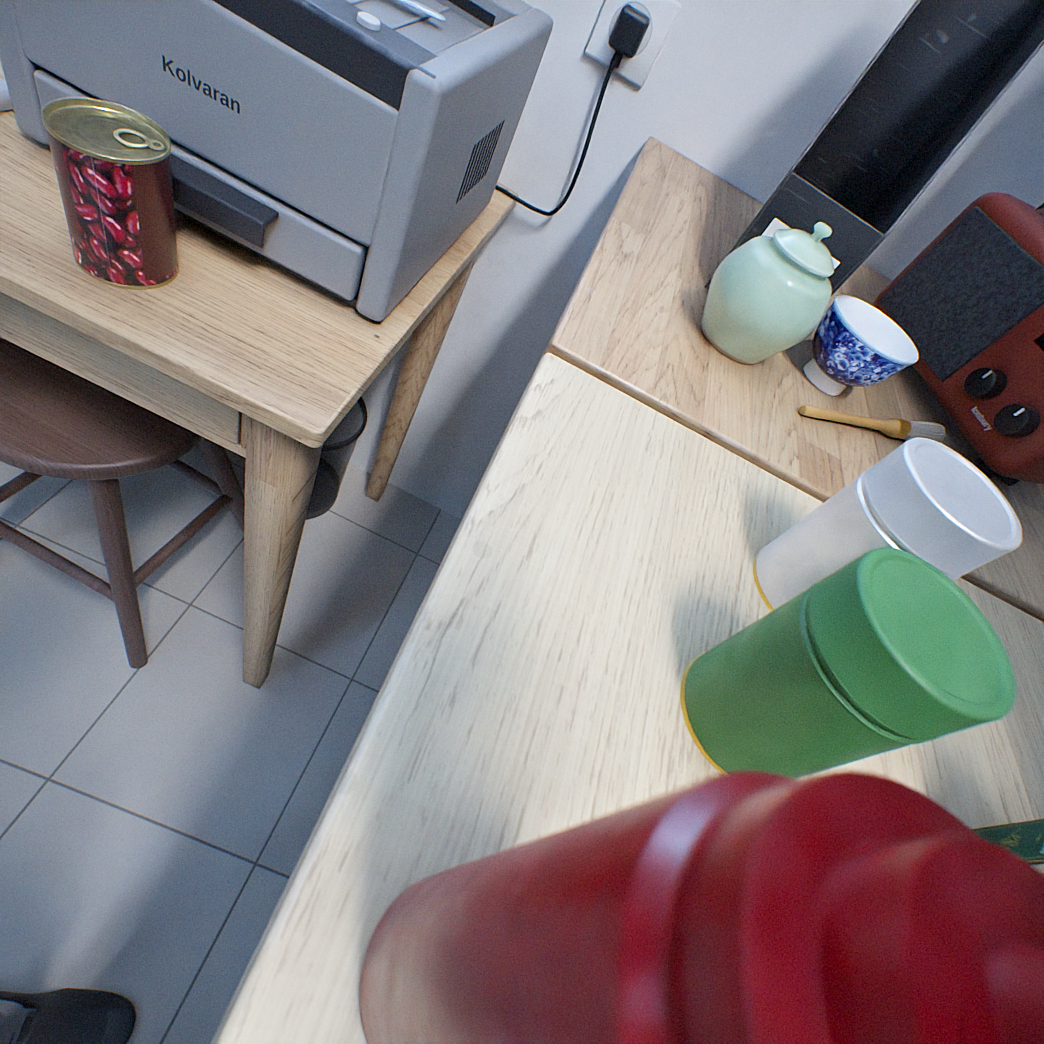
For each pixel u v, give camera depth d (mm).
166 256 485
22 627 968
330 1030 166
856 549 288
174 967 811
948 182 724
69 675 955
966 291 559
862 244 477
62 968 772
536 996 77
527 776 228
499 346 1068
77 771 890
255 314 522
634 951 64
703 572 331
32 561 1029
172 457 762
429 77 410
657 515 344
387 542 1329
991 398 528
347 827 195
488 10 600
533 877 96
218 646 1067
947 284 576
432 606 254
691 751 262
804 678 215
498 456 322
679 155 764
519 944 87
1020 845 263
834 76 684
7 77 494
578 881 81
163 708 978
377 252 512
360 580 1250
